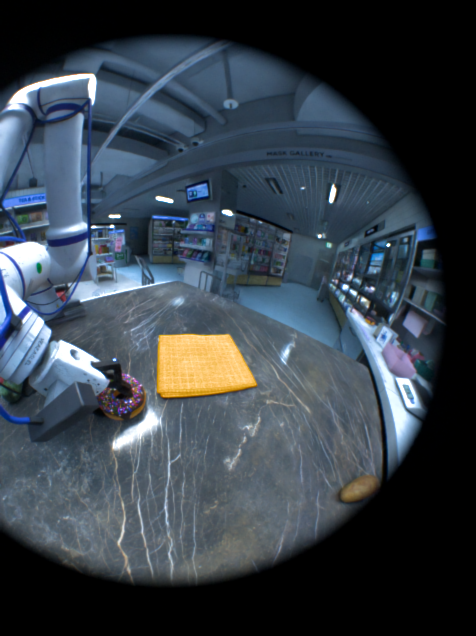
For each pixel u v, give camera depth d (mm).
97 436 205
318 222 2681
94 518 70
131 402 240
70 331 491
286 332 548
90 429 214
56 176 242
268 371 364
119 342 466
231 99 407
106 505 95
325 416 197
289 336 520
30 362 119
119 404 235
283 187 1728
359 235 1571
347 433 129
